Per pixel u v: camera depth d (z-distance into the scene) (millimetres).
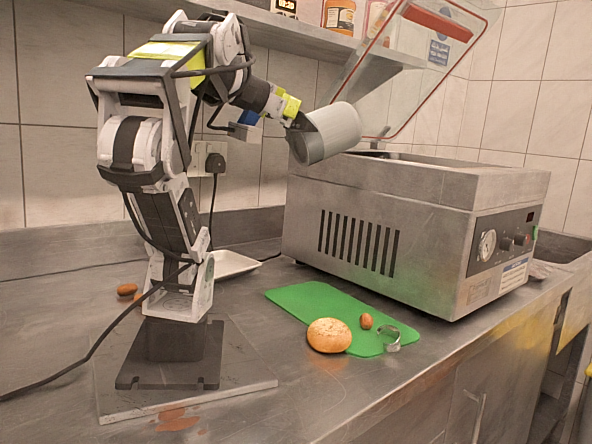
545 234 1811
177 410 528
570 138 1753
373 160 890
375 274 914
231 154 1182
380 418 597
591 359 1776
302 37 988
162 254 581
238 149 1194
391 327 747
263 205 1303
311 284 966
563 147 1774
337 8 1068
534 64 1820
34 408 511
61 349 637
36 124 849
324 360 669
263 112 681
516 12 1850
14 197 851
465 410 902
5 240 837
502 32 1897
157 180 443
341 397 582
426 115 1819
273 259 1129
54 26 834
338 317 813
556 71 1766
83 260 947
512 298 1001
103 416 492
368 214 912
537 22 1798
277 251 1201
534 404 1338
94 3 835
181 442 478
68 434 476
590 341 1772
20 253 859
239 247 1206
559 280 1164
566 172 1775
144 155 427
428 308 833
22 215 867
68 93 876
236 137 690
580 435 1541
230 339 685
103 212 977
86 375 581
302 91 1310
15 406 511
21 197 859
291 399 568
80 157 918
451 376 804
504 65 1904
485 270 853
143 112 990
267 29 934
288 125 667
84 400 532
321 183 999
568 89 1742
